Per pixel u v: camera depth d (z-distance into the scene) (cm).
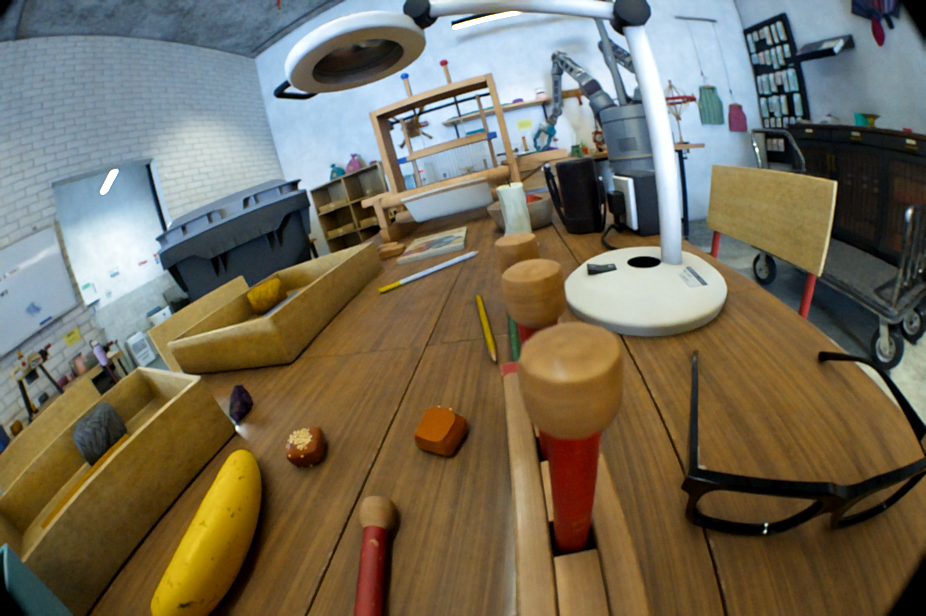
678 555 7.3
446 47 240.4
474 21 189.2
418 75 257.5
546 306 8.2
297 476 16.9
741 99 191.7
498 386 21.5
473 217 102.0
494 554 10.4
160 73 142.2
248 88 259.5
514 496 10.0
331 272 45.9
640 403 15.8
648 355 19.3
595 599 5.5
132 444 12.5
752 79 175.2
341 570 10.5
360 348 32.9
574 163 46.2
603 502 8.6
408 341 31.6
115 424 20.4
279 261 130.9
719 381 14.4
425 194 85.5
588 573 6.4
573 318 27.0
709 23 162.9
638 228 42.8
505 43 230.1
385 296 47.6
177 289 366.8
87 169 97.2
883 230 56.3
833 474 5.2
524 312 8.4
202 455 18.2
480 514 12.6
